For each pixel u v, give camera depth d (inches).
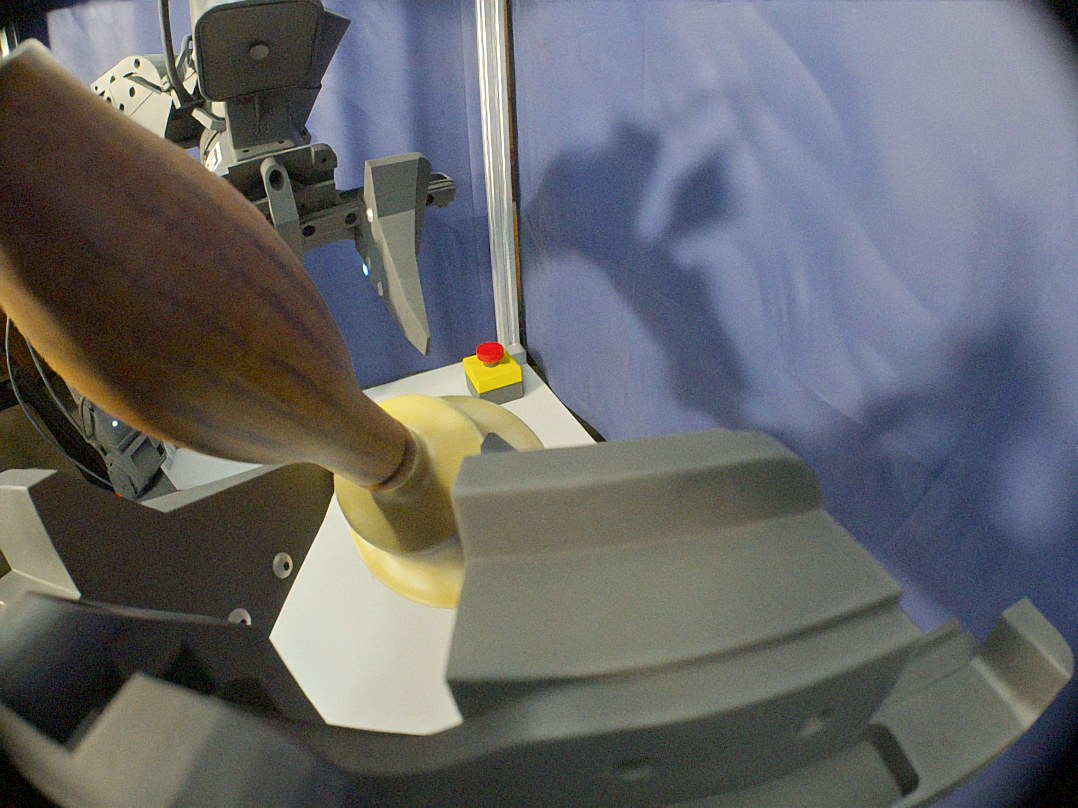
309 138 7.35
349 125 17.75
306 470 3.71
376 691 11.83
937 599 6.92
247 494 2.90
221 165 5.36
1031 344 4.43
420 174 6.40
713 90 9.14
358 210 6.55
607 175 15.12
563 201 18.06
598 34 12.15
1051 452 4.26
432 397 4.47
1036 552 4.49
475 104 20.11
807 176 7.95
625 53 11.51
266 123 5.28
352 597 14.86
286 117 5.45
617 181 14.74
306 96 6.56
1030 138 3.29
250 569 2.79
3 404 27.87
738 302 11.48
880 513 8.47
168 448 20.47
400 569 5.01
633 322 16.65
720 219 10.90
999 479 5.39
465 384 26.53
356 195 6.89
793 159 8.13
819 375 9.24
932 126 4.75
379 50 16.25
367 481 3.01
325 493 4.01
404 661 12.86
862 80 5.59
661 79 10.50
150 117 5.30
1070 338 3.67
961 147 4.45
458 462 4.04
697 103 9.77
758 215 9.77
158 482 15.83
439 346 27.29
